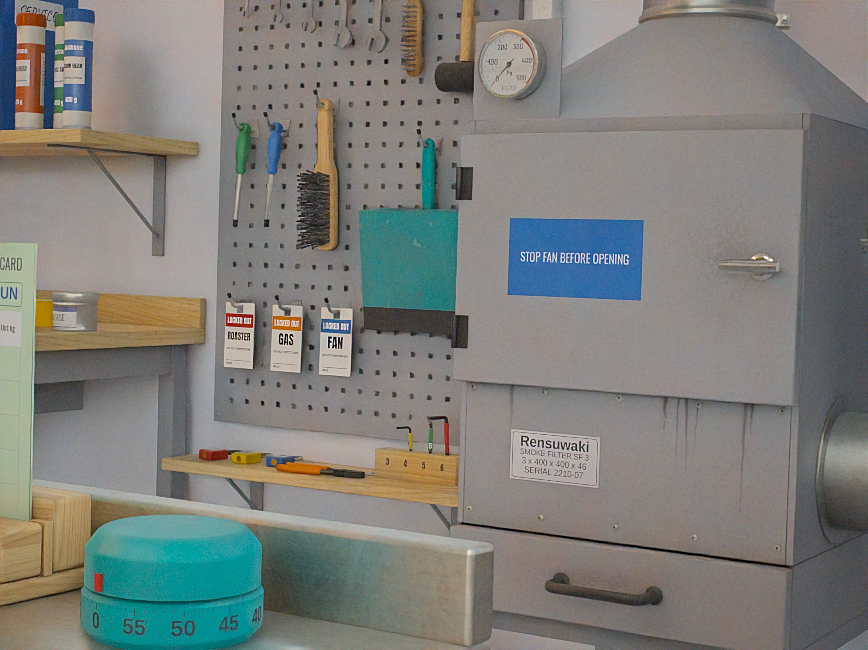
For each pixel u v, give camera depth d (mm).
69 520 710
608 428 1998
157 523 648
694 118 1929
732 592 1895
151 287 3203
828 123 1909
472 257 2073
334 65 2952
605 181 1969
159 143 3027
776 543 1883
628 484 1984
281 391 3004
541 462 2048
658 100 1978
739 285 1879
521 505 2066
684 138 1912
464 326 2079
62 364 2836
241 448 3087
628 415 1983
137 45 3211
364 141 2893
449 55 2793
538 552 2034
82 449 3313
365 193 2894
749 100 1911
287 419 2998
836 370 1981
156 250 3183
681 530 1947
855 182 2012
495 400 2084
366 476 2807
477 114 2092
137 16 3210
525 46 2030
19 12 3021
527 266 2029
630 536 1984
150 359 3034
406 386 2854
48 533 700
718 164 1890
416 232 2766
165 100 3174
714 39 2033
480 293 2068
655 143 1933
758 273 1818
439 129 2807
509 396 2073
